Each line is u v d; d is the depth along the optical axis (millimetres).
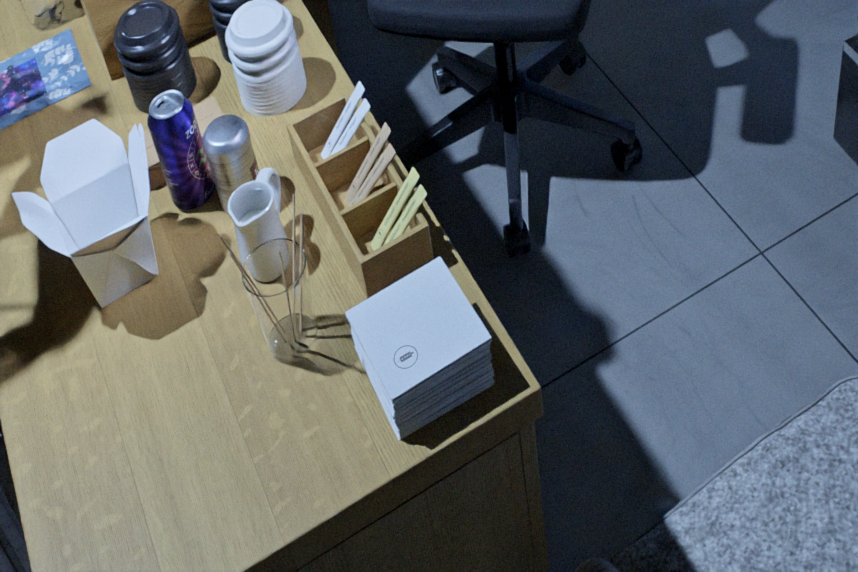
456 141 2740
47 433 1289
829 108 2755
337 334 1308
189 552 1164
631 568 1525
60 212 1398
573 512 2205
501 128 2901
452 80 2992
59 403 1313
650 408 2321
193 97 1618
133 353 1341
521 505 1308
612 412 2329
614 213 2661
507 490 1281
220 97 1608
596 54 3015
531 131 2876
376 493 1178
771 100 2804
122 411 1291
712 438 2255
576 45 2918
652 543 1539
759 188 2635
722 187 2656
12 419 1310
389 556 1240
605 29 3072
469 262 2641
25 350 1372
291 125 1463
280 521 1169
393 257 1316
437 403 1202
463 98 2995
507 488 1280
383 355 1199
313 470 1200
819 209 2568
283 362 1296
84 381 1327
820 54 2875
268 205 1330
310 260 1386
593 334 2457
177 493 1211
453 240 2692
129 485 1227
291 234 1419
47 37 1767
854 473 1526
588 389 2373
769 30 2961
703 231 2584
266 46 1507
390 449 1200
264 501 1187
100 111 1632
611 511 2194
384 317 1231
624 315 2475
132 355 1340
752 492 1538
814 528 1487
